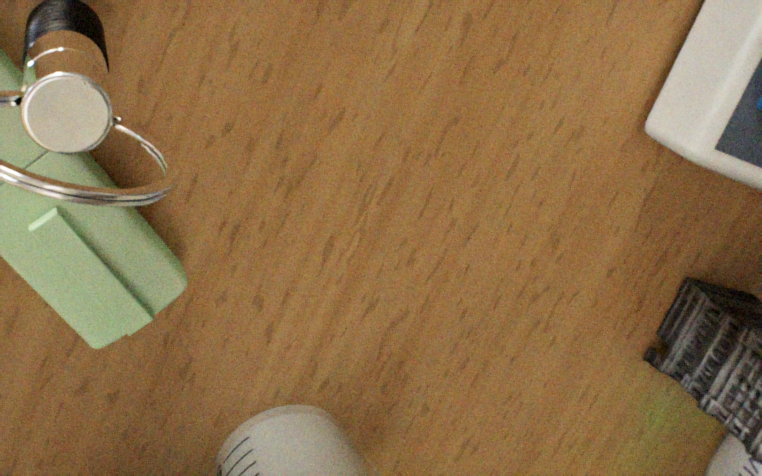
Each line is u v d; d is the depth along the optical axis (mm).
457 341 236
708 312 246
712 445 290
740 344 235
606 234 237
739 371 234
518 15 202
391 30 193
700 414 282
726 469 286
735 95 200
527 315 240
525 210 225
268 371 220
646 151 230
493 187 219
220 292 206
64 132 130
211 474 227
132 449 216
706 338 246
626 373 263
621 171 230
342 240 211
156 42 177
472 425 251
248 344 215
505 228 226
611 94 219
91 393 206
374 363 230
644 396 269
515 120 213
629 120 224
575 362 254
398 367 233
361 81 196
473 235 223
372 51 193
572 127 219
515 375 248
